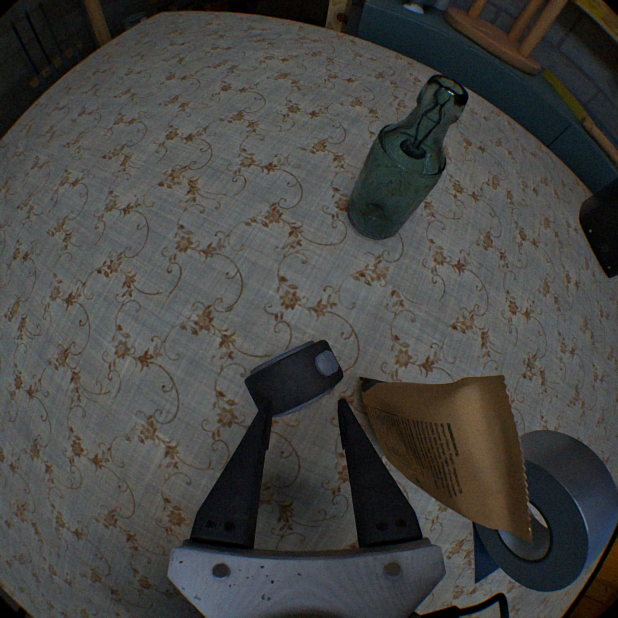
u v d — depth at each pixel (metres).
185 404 0.220
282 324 0.247
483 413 0.082
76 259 0.236
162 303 0.238
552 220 0.333
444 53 0.408
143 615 0.144
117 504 0.185
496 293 0.282
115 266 0.240
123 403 0.212
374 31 0.428
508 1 0.332
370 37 0.447
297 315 0.250
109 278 0.237
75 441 0.194
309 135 0.304
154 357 0.226
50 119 0.281
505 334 0.271
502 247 0.300
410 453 0.129
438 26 0.375
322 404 0.234
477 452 0.084
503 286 0.286
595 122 0.441
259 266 0.257
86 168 0.263
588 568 0.186
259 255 0.259
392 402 0.141
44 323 0.215
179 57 0.335
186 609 0.159
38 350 0.208
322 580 0.059
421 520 0.214
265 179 0.281
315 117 0.313
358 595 0.053
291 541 0.199
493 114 0.386
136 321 0.231
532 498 0.137
